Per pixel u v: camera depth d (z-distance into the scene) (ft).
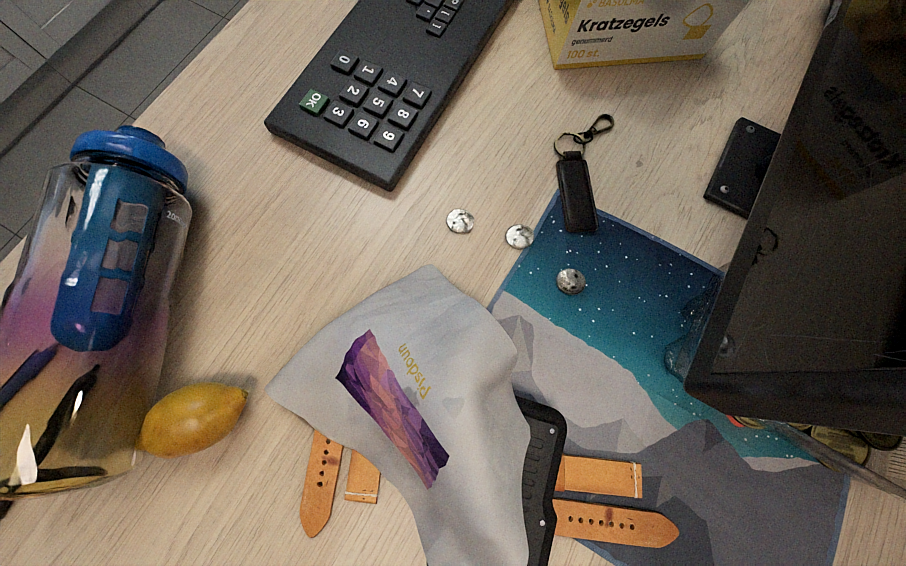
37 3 4.011
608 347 0.978
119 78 4.837
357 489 0.870
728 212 1.087
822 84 0.603
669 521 0.864
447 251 1.047
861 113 0.482
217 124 1.149
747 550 0.859
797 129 0.605
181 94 1.177
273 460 0.902
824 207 0.455
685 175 1.118
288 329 0.985
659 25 1.090
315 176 1.105
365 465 0.883
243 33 1.243
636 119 1.168
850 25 0.619
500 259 1.042
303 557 0.849
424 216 1.075
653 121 1.167
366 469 0.881
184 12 5.136
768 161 1.049
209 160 1.116
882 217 0.373
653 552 0.856
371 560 0.849
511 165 1.121
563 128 1.157
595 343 0.980
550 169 1.119
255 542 0.856
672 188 1.106
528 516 0.774
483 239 1.058
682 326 0.993
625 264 1.039
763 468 0.905
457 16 1.195
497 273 1.031
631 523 0.856
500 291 1.015
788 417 0.414
